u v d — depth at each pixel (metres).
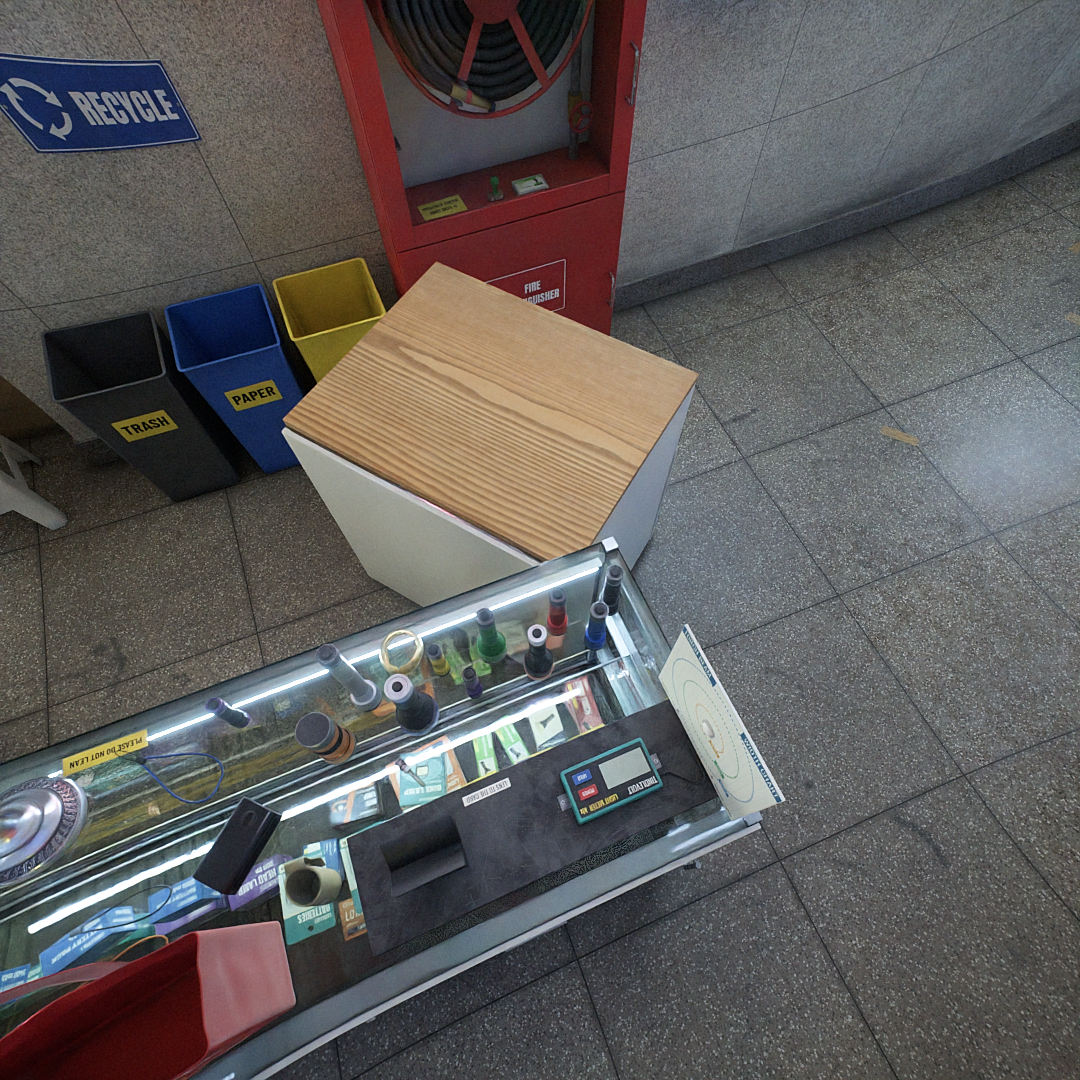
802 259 2.839
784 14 2.011
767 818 1.800
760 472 2.331
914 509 2.253
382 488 1.417
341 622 2.077
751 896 1.715
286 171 1.801
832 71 2.222
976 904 1.712
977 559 2.163
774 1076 1.556
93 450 2.306
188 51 1.558
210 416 2.217
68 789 0.929
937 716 1.927
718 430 2.421
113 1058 0.813
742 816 0.844
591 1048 1.574
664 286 2.698
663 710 0.968
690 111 2.116
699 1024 1.594
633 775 0.899
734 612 2.081
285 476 2.340
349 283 2.103
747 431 2.417
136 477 2.341
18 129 1.588
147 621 2.086
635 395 1.487
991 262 2.801
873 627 2.055
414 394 1.494
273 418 2.122
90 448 2.295
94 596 2.128
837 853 1.761
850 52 2.201
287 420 1.461
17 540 2.225
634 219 2.374
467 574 1.582
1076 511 2.243
